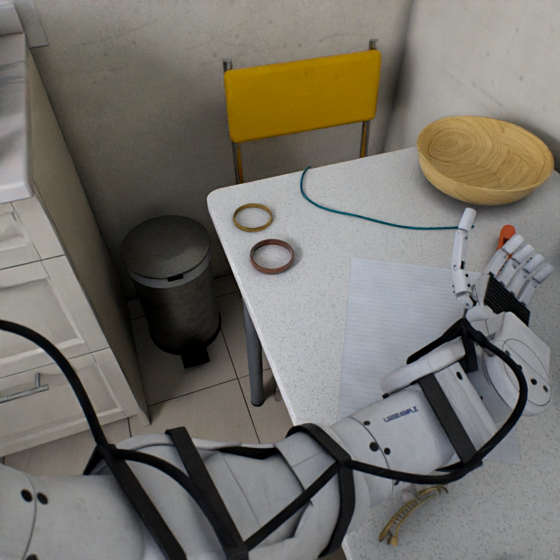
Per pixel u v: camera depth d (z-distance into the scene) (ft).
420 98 4.229
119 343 3.811
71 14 3.220
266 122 3.681
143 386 4.709
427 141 2.915
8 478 0.845
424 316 2.224
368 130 4.085
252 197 2.794
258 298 2.294
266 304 2.270
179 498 1.056
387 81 4.472
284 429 4.423
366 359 2.069
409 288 2.336
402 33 4.165
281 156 4.683
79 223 3.403
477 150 3.004
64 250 2.616
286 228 2.620
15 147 2.267
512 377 1.512
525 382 1.387
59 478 0.991
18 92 2.615
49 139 3.085
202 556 0.943
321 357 2.078
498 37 3.223
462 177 2.886
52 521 0.864
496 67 3.308
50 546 0.840
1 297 2.702
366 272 2.405
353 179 2.911
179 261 4.072
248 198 2.788
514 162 2.901
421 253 2.497
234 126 3.629
